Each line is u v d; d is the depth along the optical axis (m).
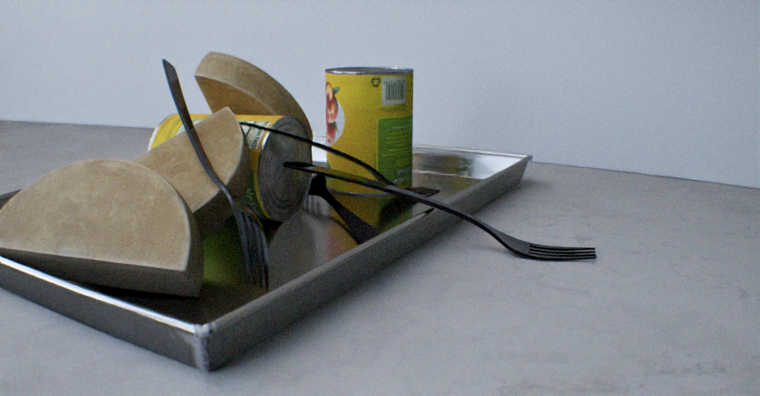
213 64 0.485
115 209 0.343
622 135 0.644
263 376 0.264
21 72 1.178
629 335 0.294
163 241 0.330
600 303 0.332
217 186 0.389
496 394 0.249
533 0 0.658
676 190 0.575
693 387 0.244
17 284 0.330
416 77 0.748
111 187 0.352
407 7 0.733
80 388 0.248
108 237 0.332
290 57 0.831
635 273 0.372
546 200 0.540
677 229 0.456
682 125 0.609
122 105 1.023
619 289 0.349
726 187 0.588
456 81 0.724
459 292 0.351
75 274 0.343
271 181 0.462
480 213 0.503
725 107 0.582
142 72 0.981
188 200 0.382
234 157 0.405
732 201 0.535
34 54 1.140
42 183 0.358
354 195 0.557
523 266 0.388
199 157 0.396
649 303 0.329
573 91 0.660
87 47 1.044
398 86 0.541
